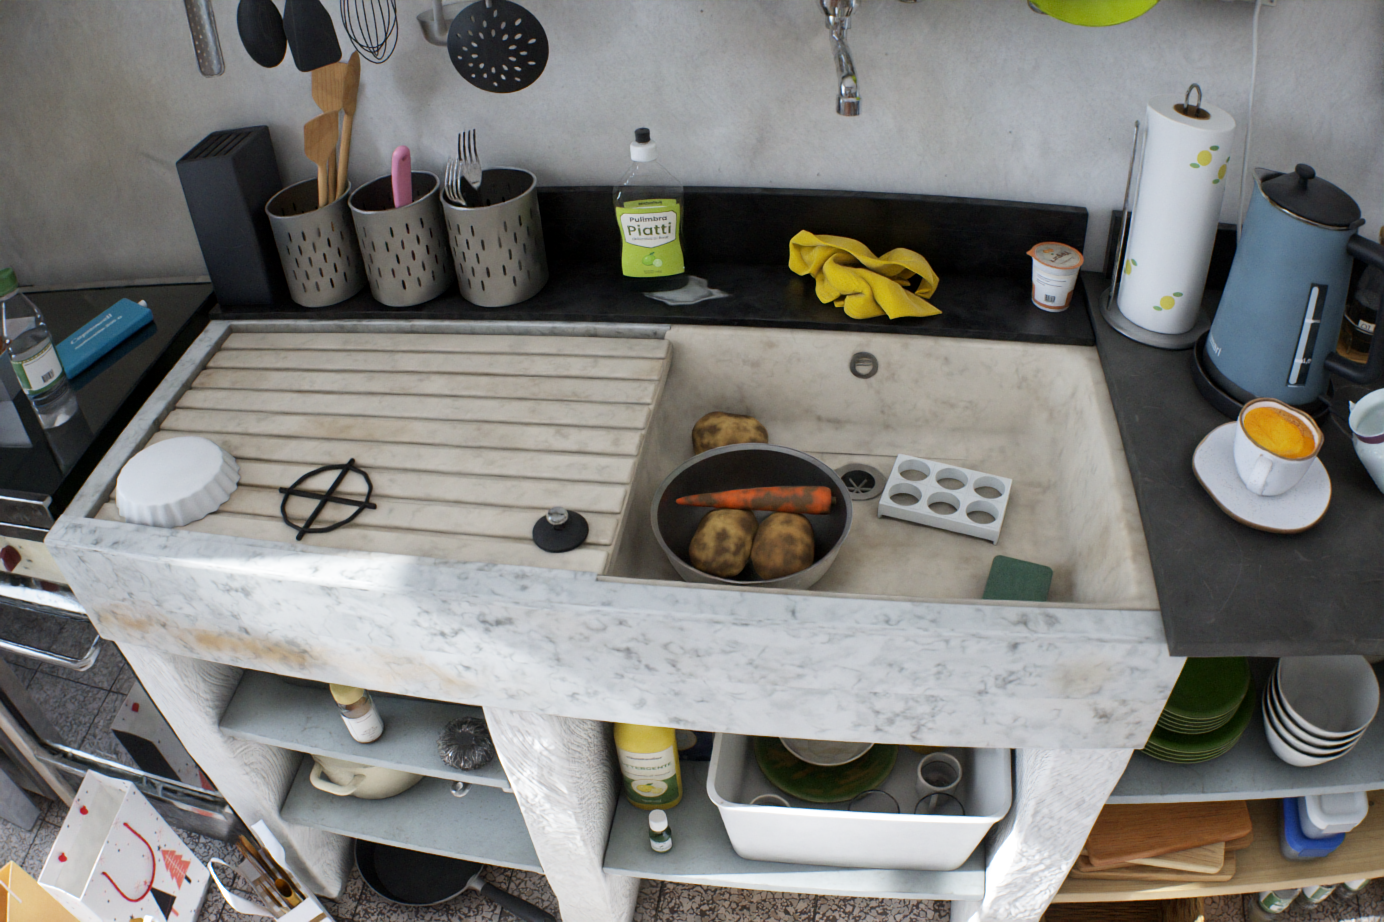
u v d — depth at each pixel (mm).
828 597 865
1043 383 1136
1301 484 865
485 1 948
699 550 1025
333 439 1097
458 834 1327
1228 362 956
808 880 1215
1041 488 1120
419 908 1526
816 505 1028
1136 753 1065
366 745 1179
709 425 1173
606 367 1155
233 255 1241
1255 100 1004
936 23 1039
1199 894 1136
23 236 1429
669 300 1210
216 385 1194
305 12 994
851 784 1295
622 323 1201
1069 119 1081
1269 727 987
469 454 1054
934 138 1132
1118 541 894
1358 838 1122
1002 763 1128
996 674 842
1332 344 890
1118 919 1397
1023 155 1123
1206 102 968
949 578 1035
